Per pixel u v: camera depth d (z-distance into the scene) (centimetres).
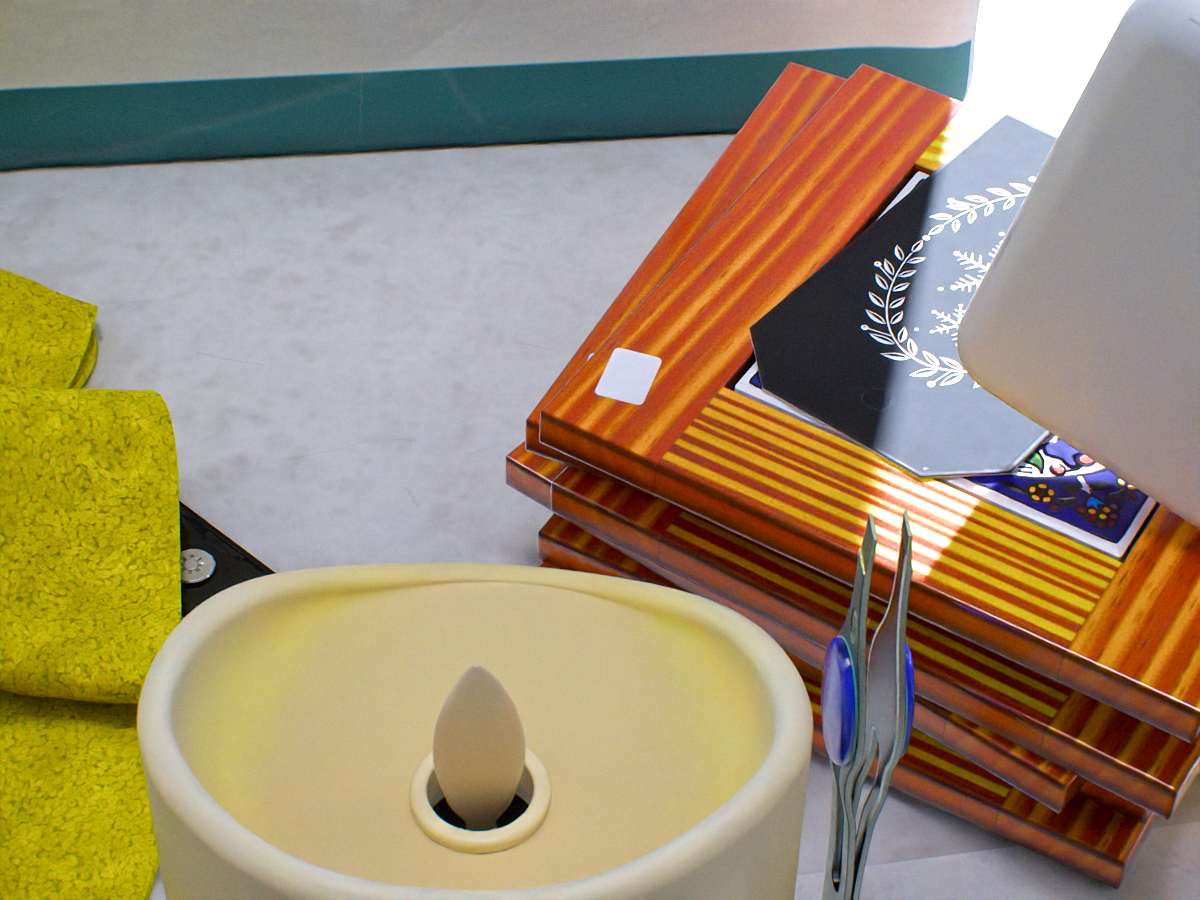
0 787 42.5
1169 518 39.9
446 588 32.4
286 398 49.6
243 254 52.6
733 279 43.4
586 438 40.7
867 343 42.3
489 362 50.4
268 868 26.0
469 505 47.6
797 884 41.5
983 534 39.5
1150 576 39.0
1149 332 37.2
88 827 41.9
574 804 30.1
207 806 26.6
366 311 51.4
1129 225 36.3
